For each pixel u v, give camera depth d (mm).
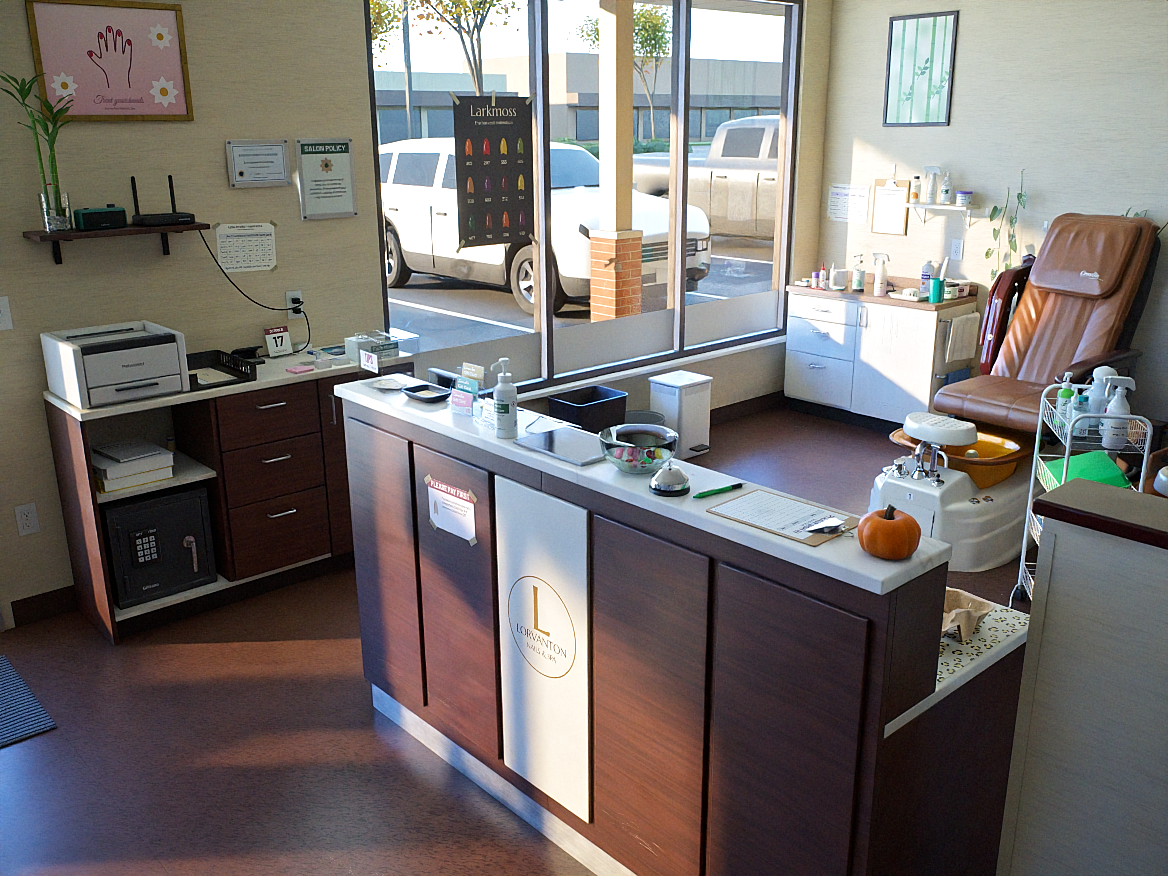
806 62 6154
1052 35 5305
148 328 3781
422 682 2966
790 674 1902
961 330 5730
